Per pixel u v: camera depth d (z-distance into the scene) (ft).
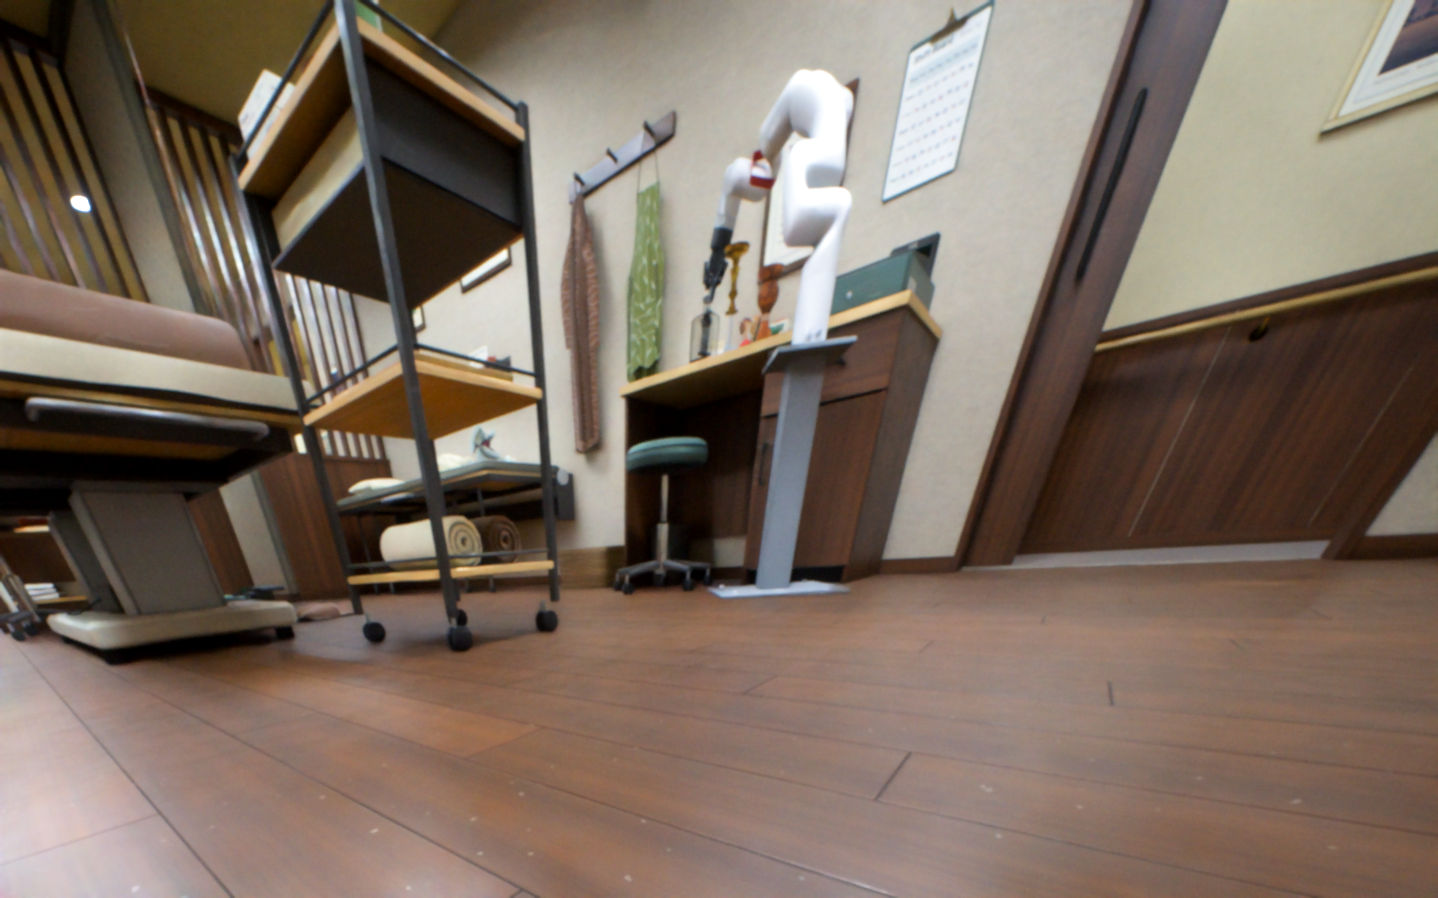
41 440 3.680
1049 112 4.712
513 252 8.582
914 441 6.304
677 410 7.760
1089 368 7.568
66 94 7.919
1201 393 7.037
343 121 2.411
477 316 9.559
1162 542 7.822
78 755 1.925
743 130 6.105
